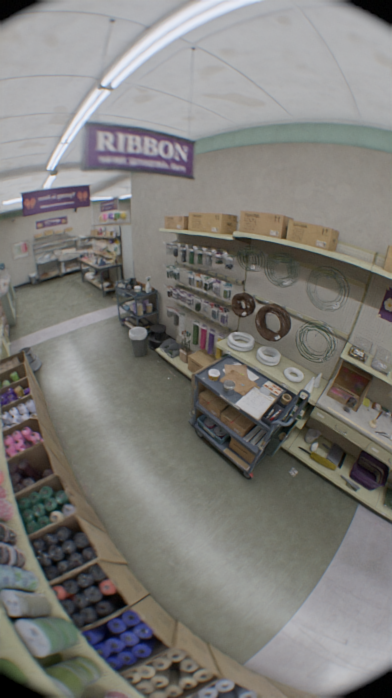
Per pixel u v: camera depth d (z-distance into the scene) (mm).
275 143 1376
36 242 6959
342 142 969
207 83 765
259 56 416
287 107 916
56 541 785
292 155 1338
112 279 6748
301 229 1359
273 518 1525
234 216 1949
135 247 3807
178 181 2426
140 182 2996
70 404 2564
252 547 1312
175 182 2471
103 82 592
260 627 673
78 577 631
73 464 1875
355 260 1130
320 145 1115
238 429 1742
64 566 683
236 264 2251
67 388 2802
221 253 2123
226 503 1681
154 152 711
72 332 4131
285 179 1507
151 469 1954
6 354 2998
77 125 1127
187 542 1367
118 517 1500
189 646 414
